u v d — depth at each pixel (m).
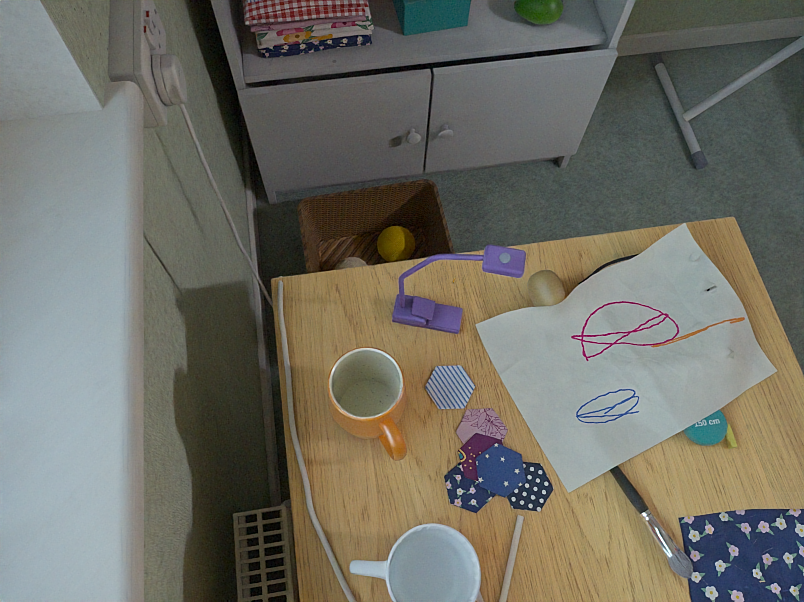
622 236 0.833
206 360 0.935
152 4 0.752
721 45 1.978
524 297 0.794
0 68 0.574
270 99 1.338
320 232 1.631
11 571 0.464
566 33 1.387
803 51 1.975
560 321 0.777
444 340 0.769
